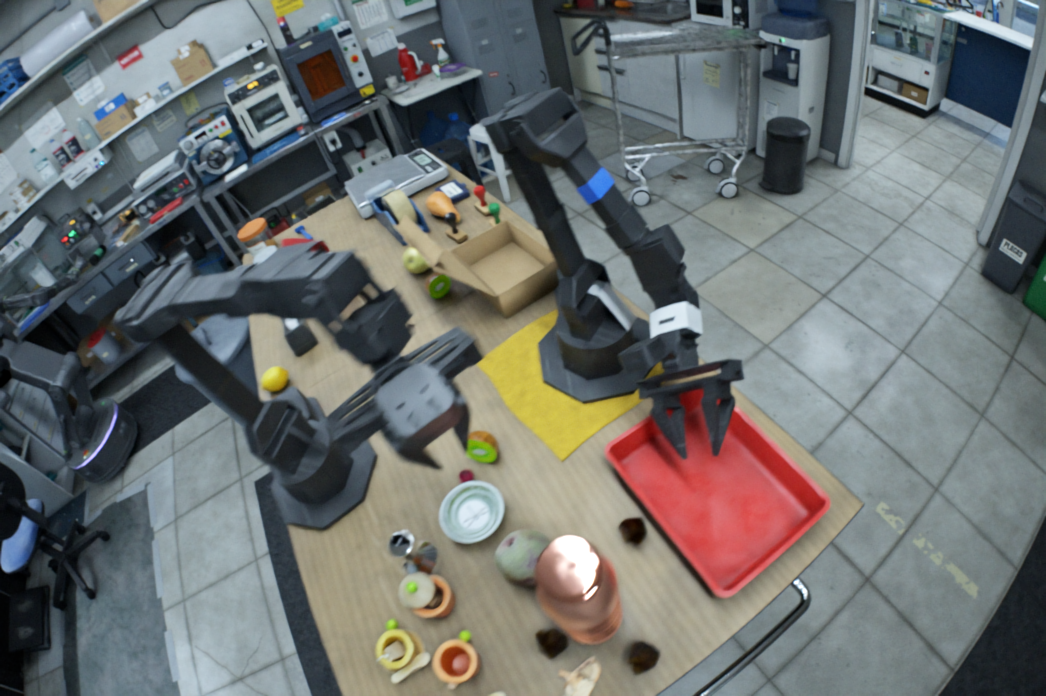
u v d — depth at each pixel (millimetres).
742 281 2073
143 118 2294
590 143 3296
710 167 2682
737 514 582
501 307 912
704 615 509
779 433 646
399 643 544
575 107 544
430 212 1241
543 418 763
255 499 1852
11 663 1249
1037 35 1031
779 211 2354
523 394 805
